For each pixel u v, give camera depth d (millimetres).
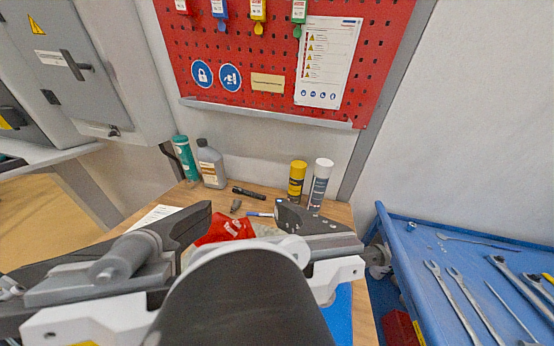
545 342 394
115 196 1176
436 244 608
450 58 411
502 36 374
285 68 497
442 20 379
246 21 444
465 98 447
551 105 420
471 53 399
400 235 627
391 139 545
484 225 652
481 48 391
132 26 496
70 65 428
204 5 445
